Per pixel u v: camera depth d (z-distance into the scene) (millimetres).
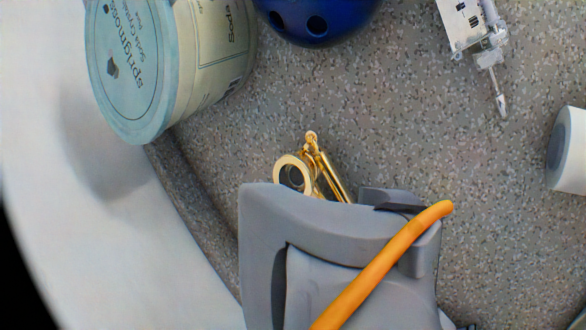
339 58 318
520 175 292
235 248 333
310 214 153
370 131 315
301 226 142
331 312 90
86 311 163
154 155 316
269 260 153
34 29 251
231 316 288
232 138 340
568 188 243
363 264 134
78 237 197
